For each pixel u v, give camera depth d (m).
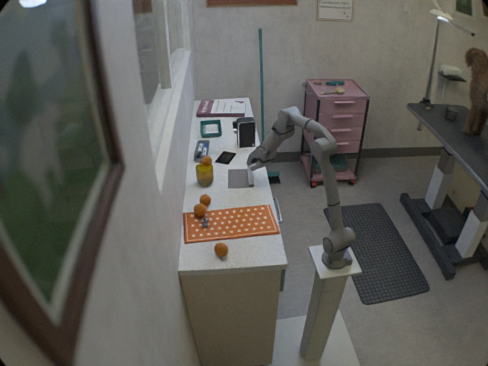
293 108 1.334
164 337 0.841
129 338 0.547
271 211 1.427
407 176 3.151
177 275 1.174
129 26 0.656
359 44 2.737
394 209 2.771
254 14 2.553
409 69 2.882
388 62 2.839
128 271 0.596
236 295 1.296
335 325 1.925
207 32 2.612
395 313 1.968
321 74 2.884
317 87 2.735
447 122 2.219
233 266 1.200
